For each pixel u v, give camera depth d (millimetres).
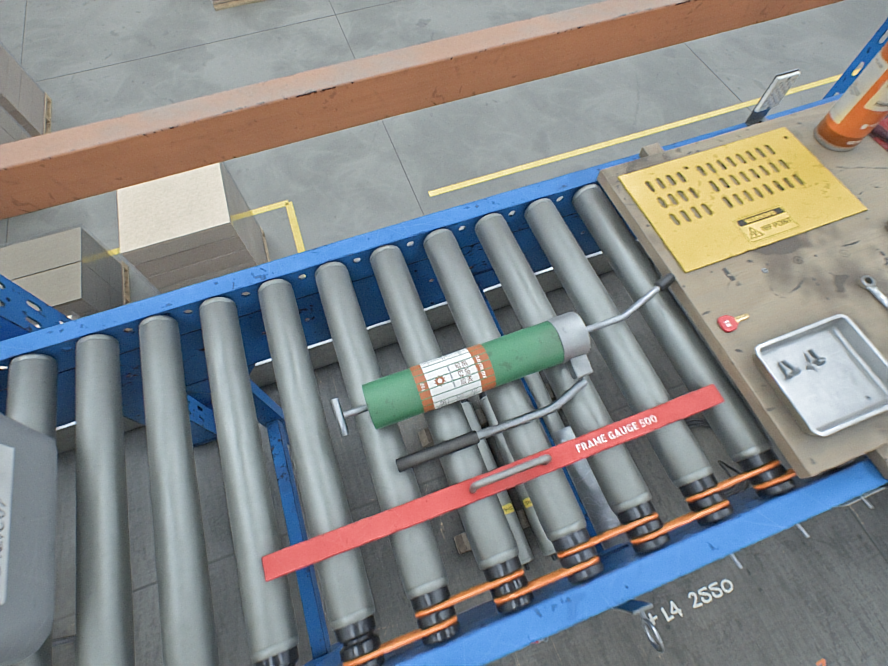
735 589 1219
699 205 684
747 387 563
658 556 512
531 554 1199
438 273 696
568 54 769
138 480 1370
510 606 492
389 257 693
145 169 682
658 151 767
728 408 583
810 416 540
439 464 1381
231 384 608
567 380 604
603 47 781
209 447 1412
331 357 1492
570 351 572
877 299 611
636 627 1184
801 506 533
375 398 537
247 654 1171
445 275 684
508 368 559
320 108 698
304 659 1165
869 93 657
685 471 552
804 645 1161
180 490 552
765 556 1253
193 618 492
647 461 1373
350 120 733
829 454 521
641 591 497
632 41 791
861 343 566
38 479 520
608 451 560
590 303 657
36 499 508
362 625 488
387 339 1522
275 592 502
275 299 664
